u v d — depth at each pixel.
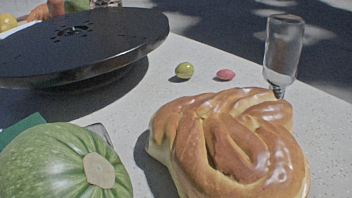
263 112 0.196
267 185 0.139
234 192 0.141
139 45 0.282
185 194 0.173
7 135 0.225
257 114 0.197
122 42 0.295
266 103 0.203
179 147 0.179
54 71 0.241
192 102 0.223
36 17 0.699
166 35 0.334
